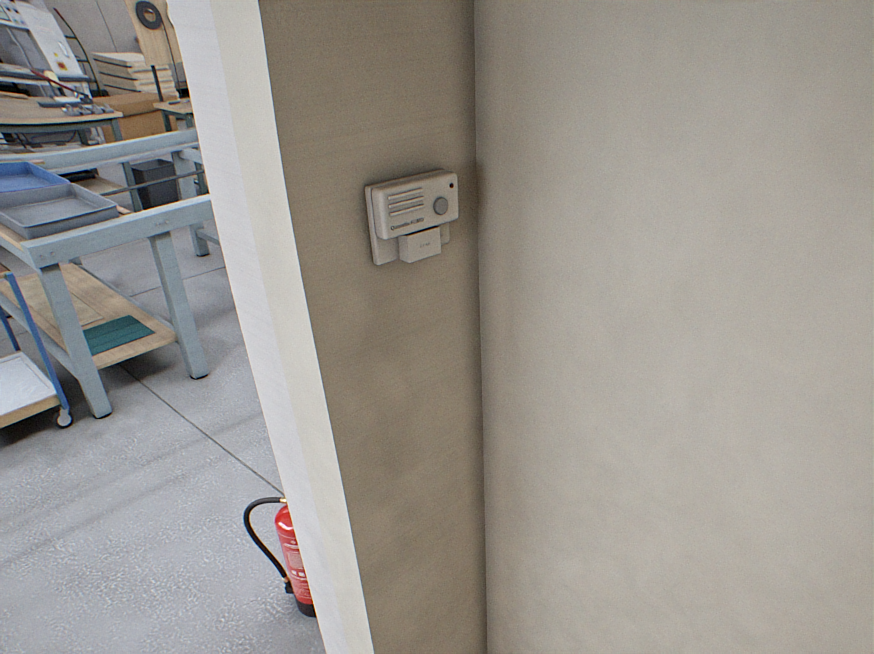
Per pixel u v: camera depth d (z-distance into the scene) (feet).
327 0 2.245
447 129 2.895
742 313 2.561
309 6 2.210
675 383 2.917
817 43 1.957
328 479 3.432
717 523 3.127
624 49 2.377
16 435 10.186
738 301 2.549
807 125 2.097
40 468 9.543
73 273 13.515
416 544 4.033
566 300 3.116
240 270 3.014
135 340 11.123
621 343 3.015
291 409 3.335
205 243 16.157
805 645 3.113
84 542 8.377
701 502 3.133
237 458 9.879
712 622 3.461
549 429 3.616
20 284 13.033
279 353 3.134
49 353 12.314
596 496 3.611
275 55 2.206
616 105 2.507
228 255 3.027
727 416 2.818
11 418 9.569
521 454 3.886
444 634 4.750
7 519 8.656
